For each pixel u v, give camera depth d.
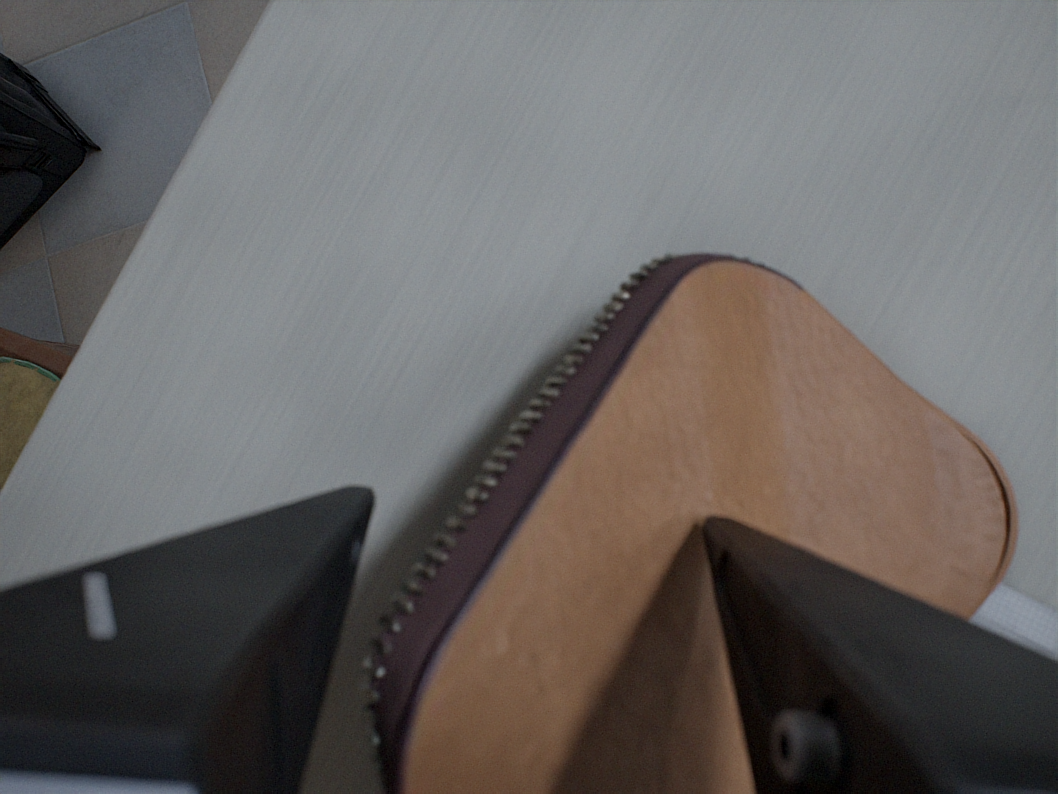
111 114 1.096
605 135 0.152
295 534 0.082
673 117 0.151
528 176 0.154
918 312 0.140
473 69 0.158
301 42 0.165
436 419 0.153
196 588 0.065
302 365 0.158
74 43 1.117
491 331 0.153
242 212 0.164
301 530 0.084
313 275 0.160
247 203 0.164
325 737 0.151
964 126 0.142
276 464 0.157
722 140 0.149
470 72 0.158
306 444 0.157
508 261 0.153
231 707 0.052
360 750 0.149
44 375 0.595
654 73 0.152
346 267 0.159
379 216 0.159
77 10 1.121
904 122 0.144
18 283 1.096
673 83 0.151
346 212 0.160
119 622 0.057
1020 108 0.141
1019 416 0.136
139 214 1.075
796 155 0.146
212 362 0.162
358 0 0.164
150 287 0.166
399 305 0.156
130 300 0.166
